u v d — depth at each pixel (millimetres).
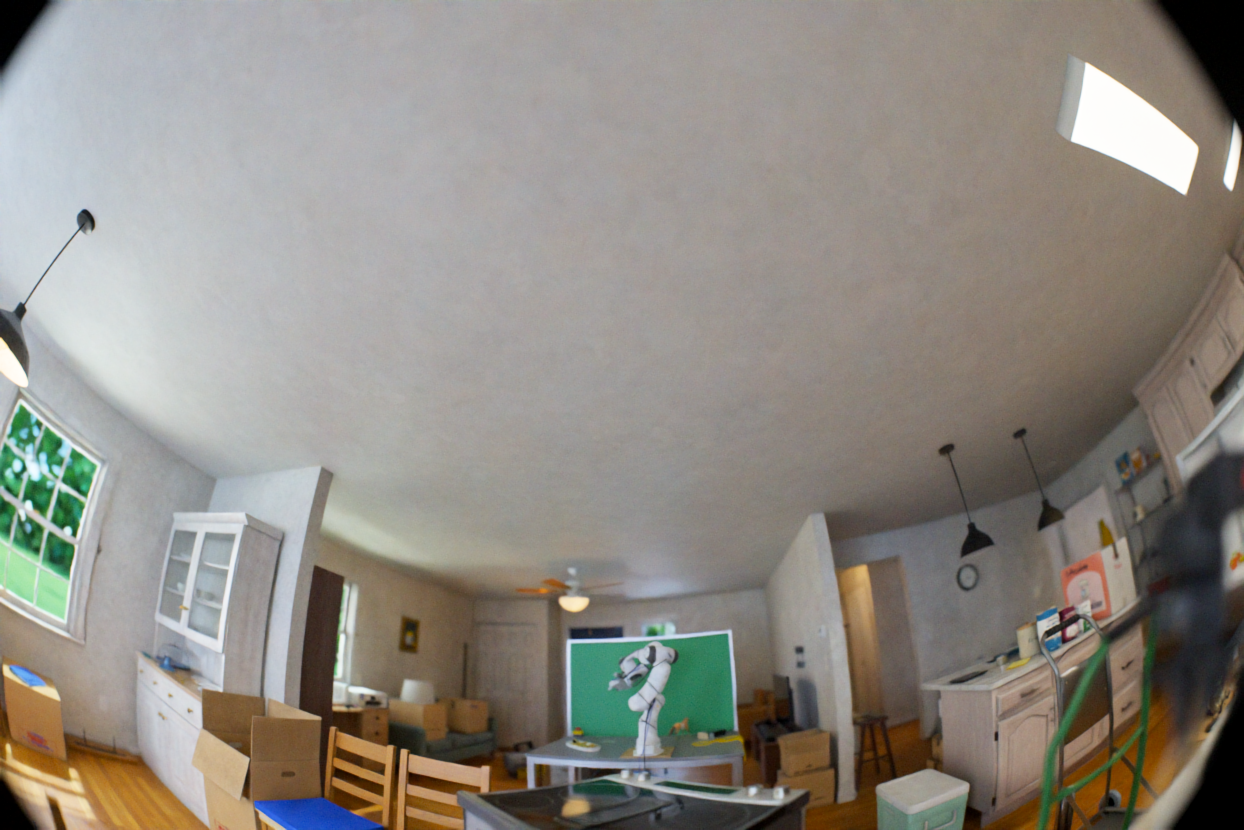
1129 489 2064
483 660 6095
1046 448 2563
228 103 624
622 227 1149
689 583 5573
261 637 1800
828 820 1819
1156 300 959
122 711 1119
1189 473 127
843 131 842
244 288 1186
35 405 1014
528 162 964
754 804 828
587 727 2891
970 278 1201
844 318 1440
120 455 1740
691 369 1706
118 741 939
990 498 3576
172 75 461
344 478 2566
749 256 1229
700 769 3871
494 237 1160
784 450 2323
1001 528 3661
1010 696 1208
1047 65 430
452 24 628
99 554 1415
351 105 752
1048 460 2817
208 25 399
